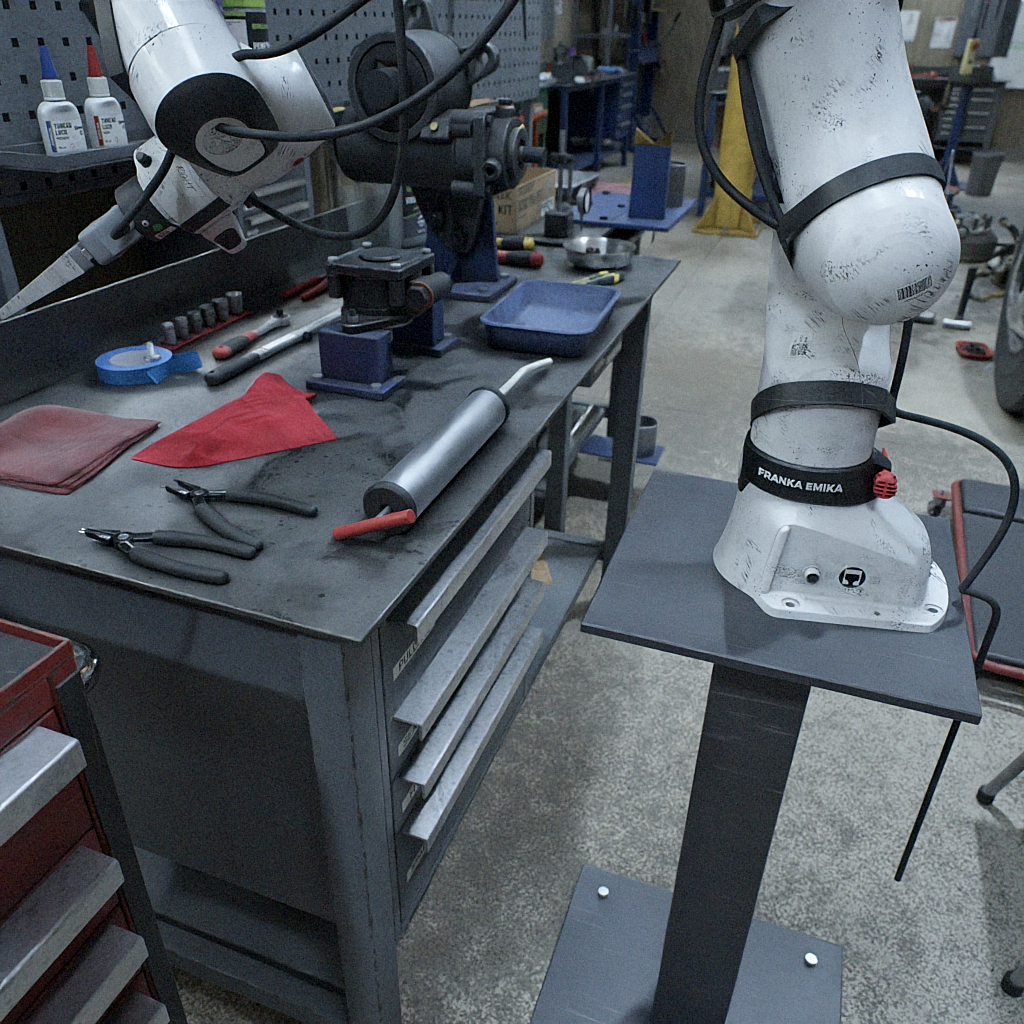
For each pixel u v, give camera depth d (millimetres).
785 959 1393
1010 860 1579
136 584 764
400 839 1013
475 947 1417
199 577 757
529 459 1167
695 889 1076
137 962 645
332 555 803
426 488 845
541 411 1106
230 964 1189
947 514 2701
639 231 2480
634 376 1895
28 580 984
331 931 1234
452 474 902
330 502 891
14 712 533
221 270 1449
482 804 1676
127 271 3866
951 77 7838
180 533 808
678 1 10355
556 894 1505
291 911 1261
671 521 950
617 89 8391
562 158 1925
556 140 9112
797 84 617
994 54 9478
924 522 955
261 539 826
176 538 805
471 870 1545
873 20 593
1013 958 1413
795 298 753
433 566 935
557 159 1930
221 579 753
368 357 1127
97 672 666
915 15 9572
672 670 2031
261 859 1089
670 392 3564
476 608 1090
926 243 591
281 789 999
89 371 1209
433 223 1547
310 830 1017
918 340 4200
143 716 1031
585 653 2081
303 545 817
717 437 3181
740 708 918
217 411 1090
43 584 978
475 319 1444
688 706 1925
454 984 1362
